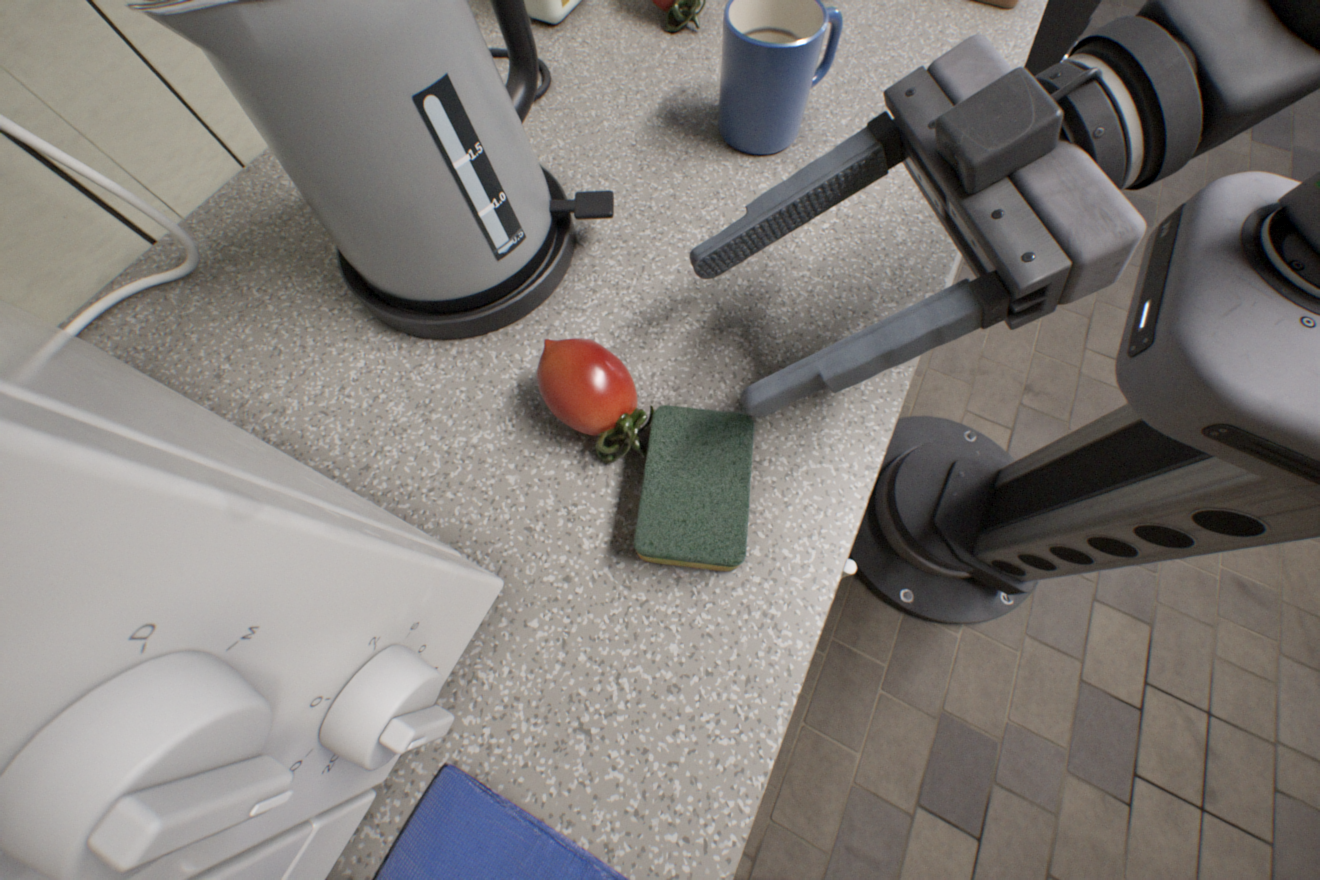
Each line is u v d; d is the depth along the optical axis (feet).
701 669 0.958
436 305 1.183
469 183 0.981
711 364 1.223
